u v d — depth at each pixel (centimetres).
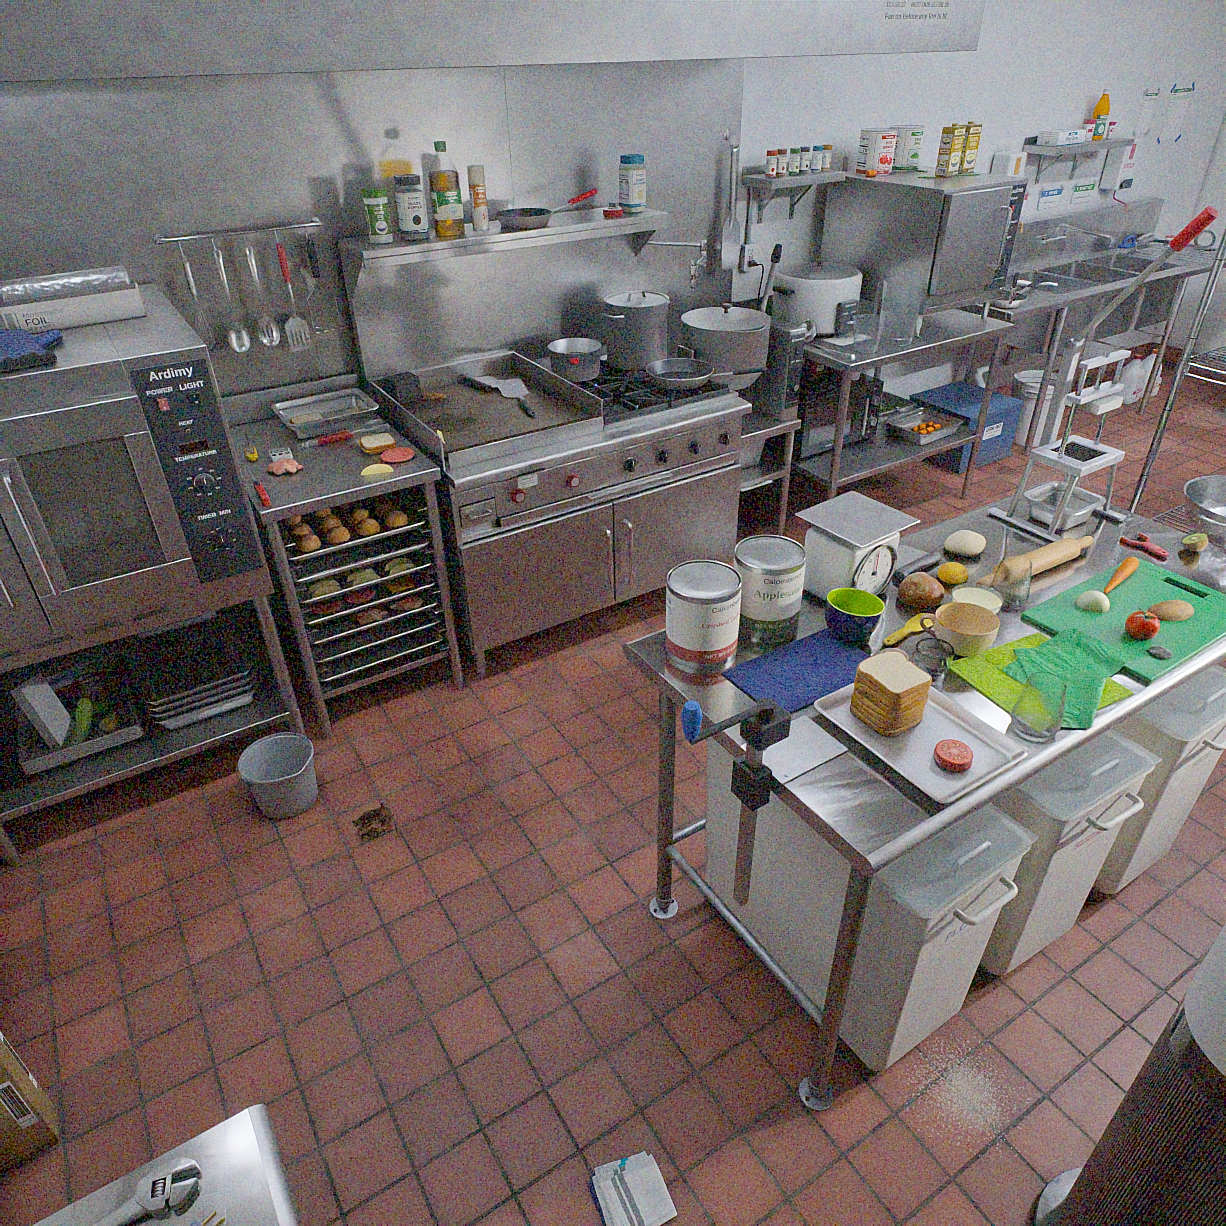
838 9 240.5
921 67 406.5
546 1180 184.5
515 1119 195.0
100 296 234.6
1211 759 219.8
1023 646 189.5
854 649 189.5
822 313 378.2
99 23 159.6
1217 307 588.8
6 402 201.5
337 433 296.5
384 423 308.3
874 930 174.5
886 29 251.9
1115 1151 150.7
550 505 304.0
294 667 338.3
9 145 246.5
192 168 272.1
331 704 319.0
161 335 226.5
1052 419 230.8
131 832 268.4
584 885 248.8
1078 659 184.5
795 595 190.5
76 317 233.5
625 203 334.7
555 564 316.2
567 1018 215.0
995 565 219.3
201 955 231.6
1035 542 228.9
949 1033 210.2
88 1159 189.4
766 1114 195.1
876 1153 187.9
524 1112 196.3
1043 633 194.2
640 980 223.4
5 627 219.4
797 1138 190.7
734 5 223.8
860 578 197.9
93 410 207.8
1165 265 510.7
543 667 335.8
